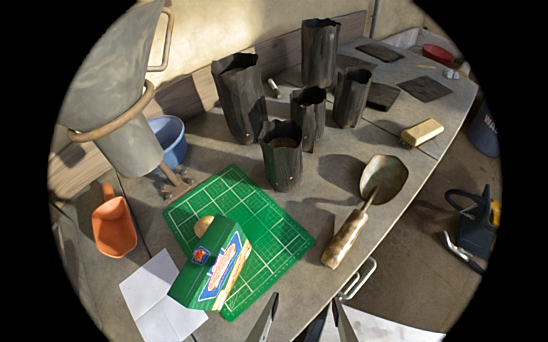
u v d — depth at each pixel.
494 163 1.392
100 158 0.533
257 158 0.542
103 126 0.170
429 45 1.294
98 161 0.534
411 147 0.512
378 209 0.424
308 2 0.711
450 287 0.953
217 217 0.299
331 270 0.363
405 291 0.984
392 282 1.019
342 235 0.360
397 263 1.073
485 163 1.402
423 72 0.757
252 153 0.554
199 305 0.256
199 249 0.272
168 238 0.427
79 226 0.462
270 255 0.386
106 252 0.378
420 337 0.391
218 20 0.556
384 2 0.999
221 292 0.315
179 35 0.513
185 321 0.329
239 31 0.621
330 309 0.457
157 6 0.137
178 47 0.532
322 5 0.762
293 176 0.417
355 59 0.843
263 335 0.132
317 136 0.490
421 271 1.030
